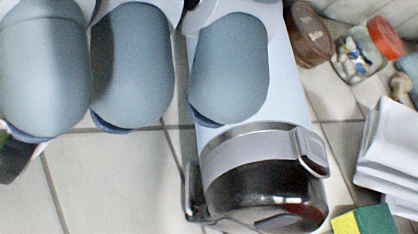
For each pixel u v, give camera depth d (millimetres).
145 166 392
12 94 123
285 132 361
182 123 440
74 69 126
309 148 352
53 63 124
